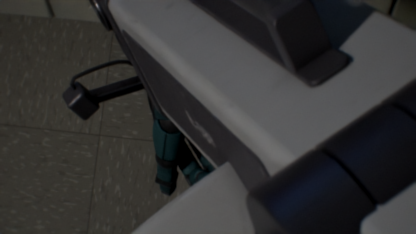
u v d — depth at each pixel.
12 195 1.713
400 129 0.426
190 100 0.611
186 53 0.607
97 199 1.709
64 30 1.779
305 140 0.472
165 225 0.592
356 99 0.480
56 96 1.751
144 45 0.676
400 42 0.503
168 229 0.592
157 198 1.708
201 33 0.620
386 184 0.411
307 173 0.430
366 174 0.416
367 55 0.508
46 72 1.762
